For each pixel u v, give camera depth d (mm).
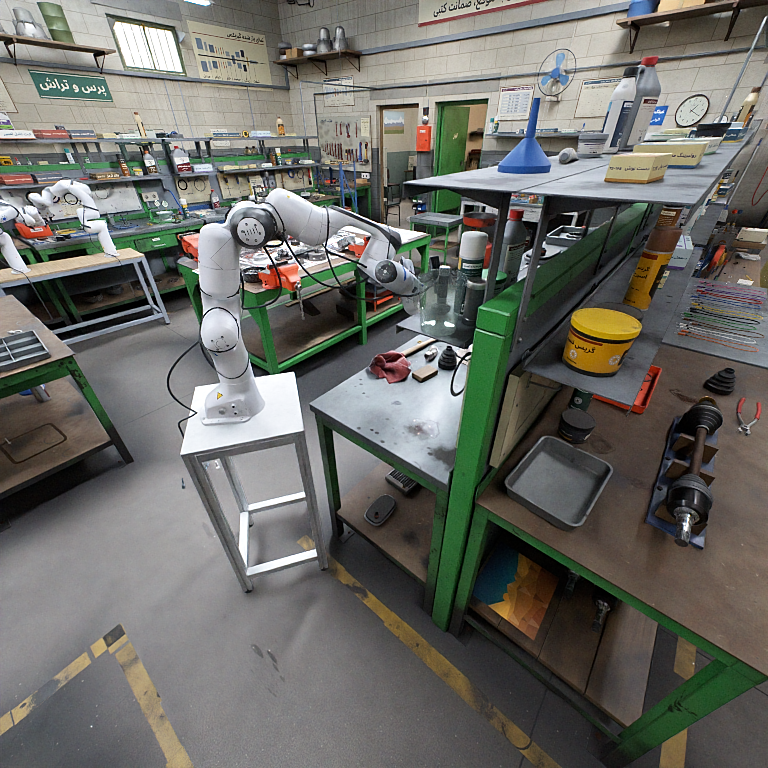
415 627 1562
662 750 1266
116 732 1315
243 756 1258
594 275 1241
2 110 4925
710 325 1922
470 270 939
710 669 830
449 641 1519
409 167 10705
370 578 1731
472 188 654
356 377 1558
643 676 1248
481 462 965
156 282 4468
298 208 1007
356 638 1531
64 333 3871
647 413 1344
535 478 1095
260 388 1450
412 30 5658
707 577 860
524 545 1627
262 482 2209
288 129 7916
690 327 1907
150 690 1406
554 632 1351
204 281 1040
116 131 5827
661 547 920
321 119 7372
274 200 986
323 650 1498
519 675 1427
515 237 1066
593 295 1127
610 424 1296
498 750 1262
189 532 1942
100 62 5445
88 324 3791
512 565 1552
